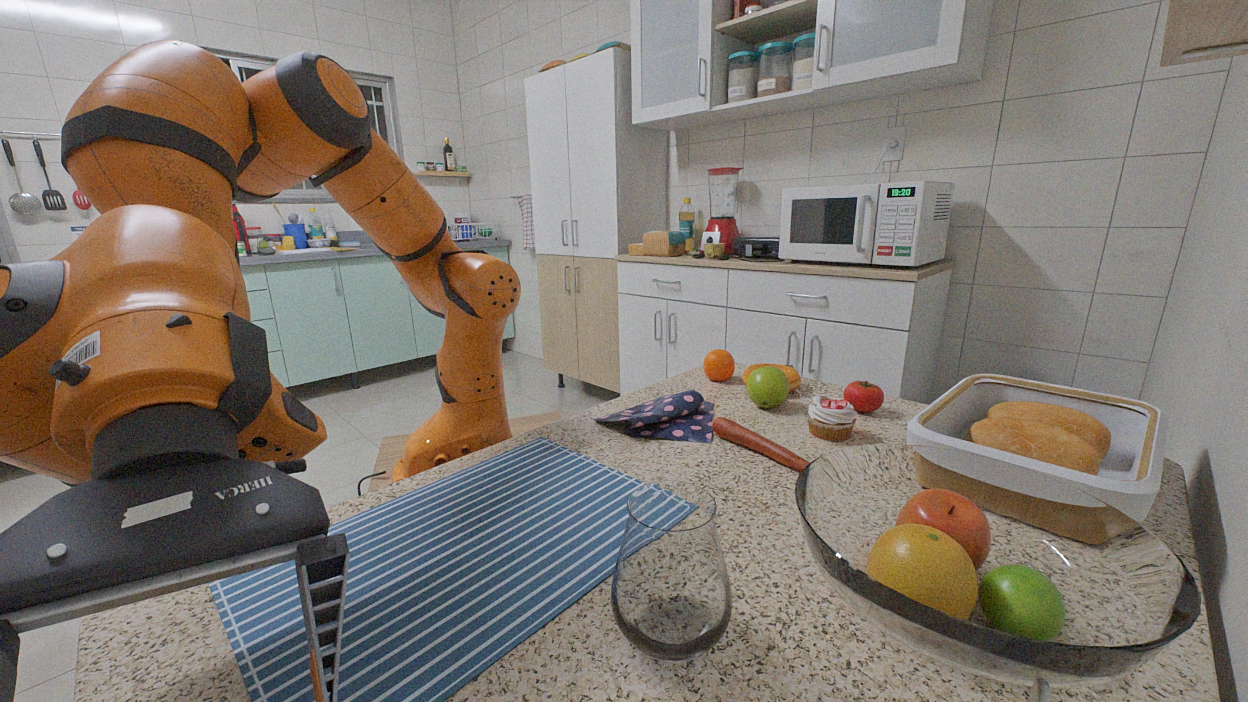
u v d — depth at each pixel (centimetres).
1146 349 150.0
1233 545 42.3
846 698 33.6
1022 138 160.1
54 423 23.8
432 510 56.2
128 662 37.7
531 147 279.3
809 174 210.7
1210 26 42.0
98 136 37.4
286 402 31.8
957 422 69.4
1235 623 37.7
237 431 28.5
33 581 19.1
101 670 37.1
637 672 35.9
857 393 78.0
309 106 52.4
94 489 22.1
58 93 246.7
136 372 24.2
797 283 178.9
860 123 192.7
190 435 24.6
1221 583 42.9
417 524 53.7
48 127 246.4
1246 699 32.7
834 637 38.4
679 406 78.3
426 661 37.1
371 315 320.0
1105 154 147.6
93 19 250.4
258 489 25.1
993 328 176.2
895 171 187.7
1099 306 155.5
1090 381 160.6
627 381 254.3
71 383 23.8
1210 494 52.9
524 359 384.7
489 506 56.7
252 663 37.2
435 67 372.0
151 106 39.8
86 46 250.4
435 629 39.9
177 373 25.2
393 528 53.1
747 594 42.9
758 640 38.3
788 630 39.1
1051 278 162.2
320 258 290.3
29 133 240.0
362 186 66.6
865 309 164.1
